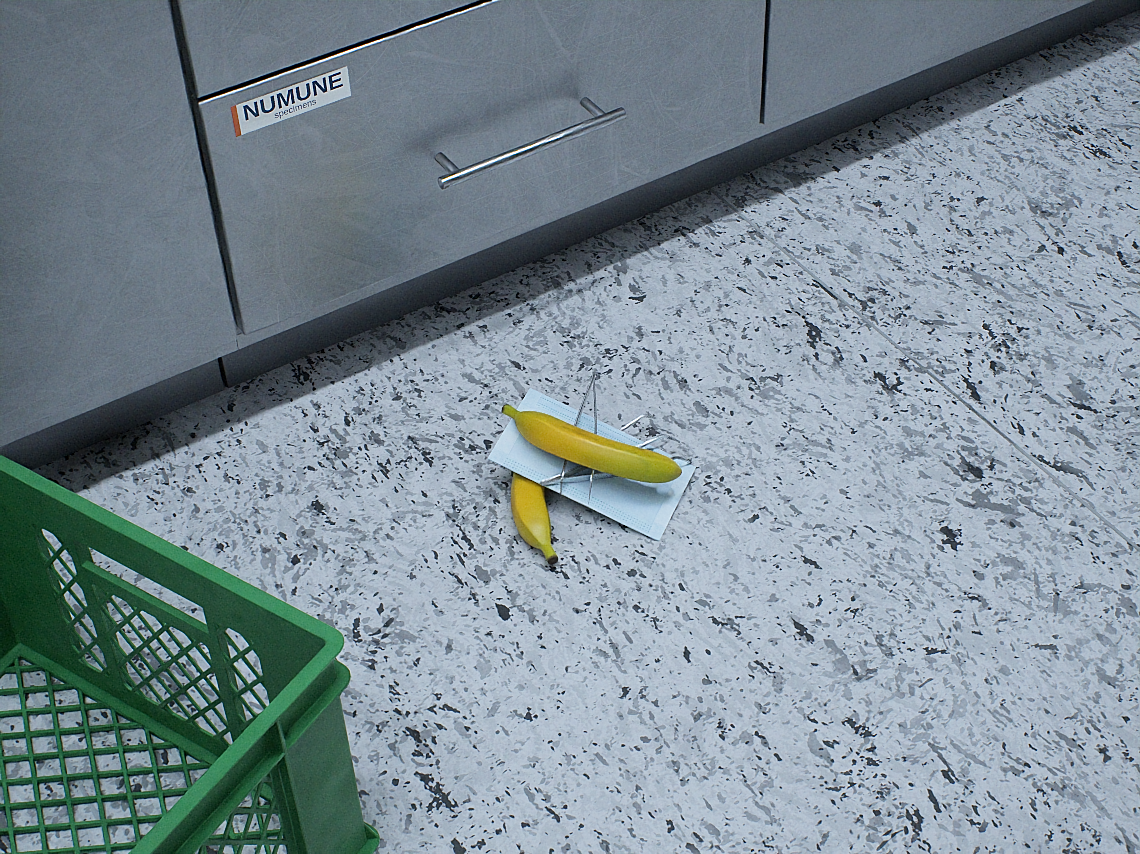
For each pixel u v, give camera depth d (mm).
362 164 1631
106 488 1715
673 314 1878
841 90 1931
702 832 1422
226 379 1805
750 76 1841
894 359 1818
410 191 1681
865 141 2092
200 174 1540
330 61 1545
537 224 1824
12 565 1475
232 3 1460
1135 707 1498
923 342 1836
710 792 1448
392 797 1453
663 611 1587
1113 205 1992
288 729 1237
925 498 1677
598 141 1777
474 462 1728
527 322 1875
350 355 1845
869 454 1721
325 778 1311
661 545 1643
